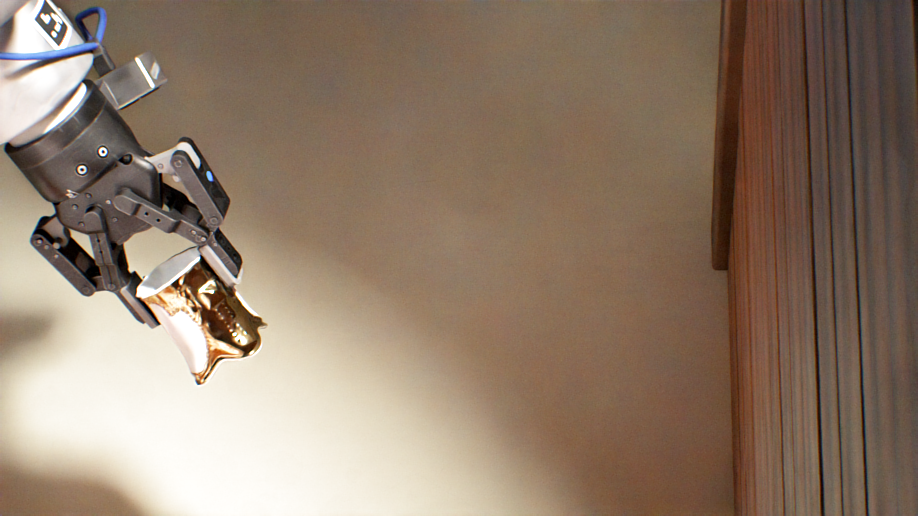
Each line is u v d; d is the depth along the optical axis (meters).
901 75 0.556
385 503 2.037
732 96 1.654
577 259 2.075
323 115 2.123
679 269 2.066
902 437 0.573
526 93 2.114
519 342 2.061
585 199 2.087
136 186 1.766
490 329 2.066
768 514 1.336
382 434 2.051
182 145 1.757
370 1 2.145
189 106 2.134
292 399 2.064
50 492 2.060
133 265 2.103
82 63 1.726
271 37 2.144
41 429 2.074
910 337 0.550
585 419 2.041
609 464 2.030
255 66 2.138
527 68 2.119
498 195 2.094
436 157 2.106
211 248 1.790
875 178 0.637
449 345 2.065
